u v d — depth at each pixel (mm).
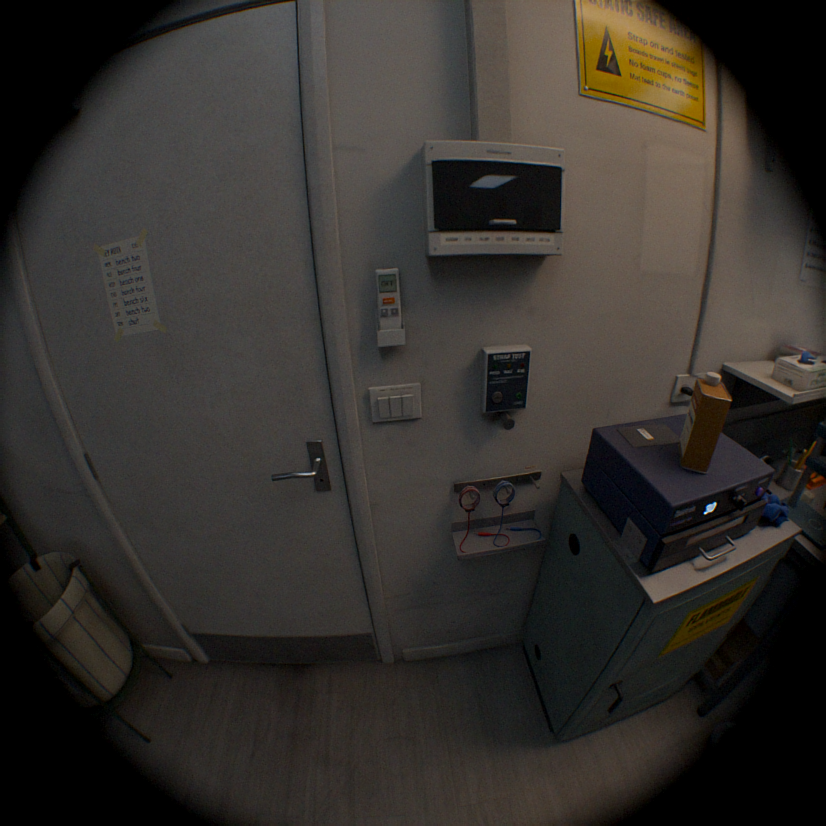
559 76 548
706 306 772
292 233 641
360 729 1024
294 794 800
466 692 1139
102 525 881
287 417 800
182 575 993
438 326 749
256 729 992
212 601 1055
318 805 776
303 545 969
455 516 974
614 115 583
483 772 865
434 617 1176
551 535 990
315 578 1033
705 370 874
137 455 797
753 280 767
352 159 595
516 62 535
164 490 850
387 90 546
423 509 951
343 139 577
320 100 530
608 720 856
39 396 688
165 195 569
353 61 515
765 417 957
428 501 941
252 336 715
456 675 1207
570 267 721
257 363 740
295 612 1101
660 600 519
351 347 748
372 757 932
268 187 598
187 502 872
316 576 1029
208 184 577
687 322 803
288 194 609
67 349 657
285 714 1059
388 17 482
